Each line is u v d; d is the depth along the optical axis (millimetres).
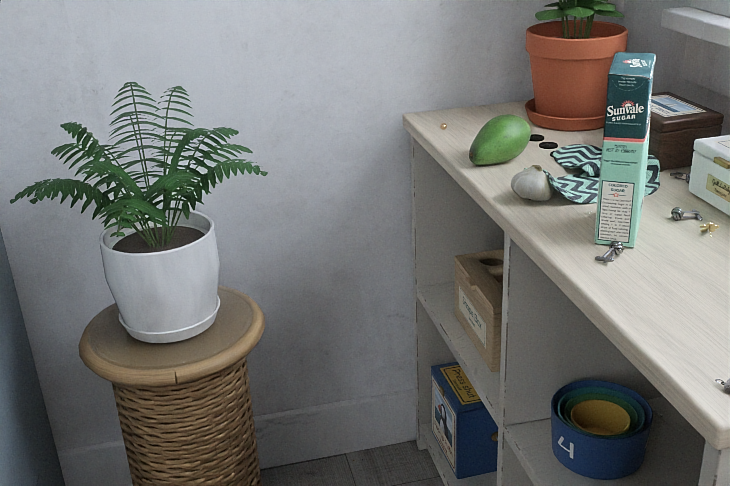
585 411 1014
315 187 1330
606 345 1038
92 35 1159
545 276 973
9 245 1252
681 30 1084
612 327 706
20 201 1229
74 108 1193
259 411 1479
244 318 1148
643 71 765
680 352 658
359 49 1255
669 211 909
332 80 1265
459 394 1360
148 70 1196
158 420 1100
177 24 1179
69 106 1190
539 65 1165
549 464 983
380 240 1396
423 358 1462
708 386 616
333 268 1397
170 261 1025
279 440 1498
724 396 604
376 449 1553
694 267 787
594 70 1135
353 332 1458
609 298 741
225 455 1152
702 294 740
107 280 1066
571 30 1236
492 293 1153
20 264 1268
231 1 1183
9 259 1261
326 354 1463
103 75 1184
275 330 1420
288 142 1289
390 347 1489
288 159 1300
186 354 1071
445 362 1476
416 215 1343
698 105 1037
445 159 1104
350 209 1360
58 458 1400
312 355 1457
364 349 1478
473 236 1384
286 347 1438
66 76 1173
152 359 1063
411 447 1554
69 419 1397
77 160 1043
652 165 990
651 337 680
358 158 1327
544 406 1055
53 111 1188
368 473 1494
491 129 1041
